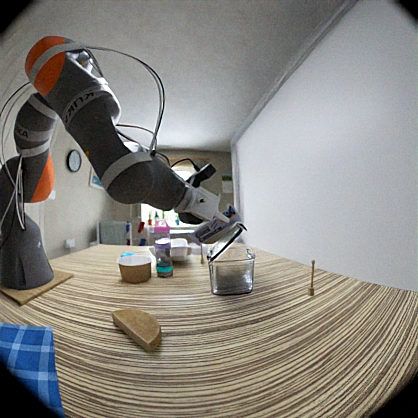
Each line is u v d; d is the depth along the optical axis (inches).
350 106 12.89
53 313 6.35
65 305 8.37
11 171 7.41
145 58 34.76
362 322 5.71
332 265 16.96
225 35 29.25
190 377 4.68
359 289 10.23
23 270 7.25
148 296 14.83
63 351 3.30
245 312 11.95
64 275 13.92
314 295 12.47
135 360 5.31
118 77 39.77
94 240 67.51
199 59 38.79
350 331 5.53
